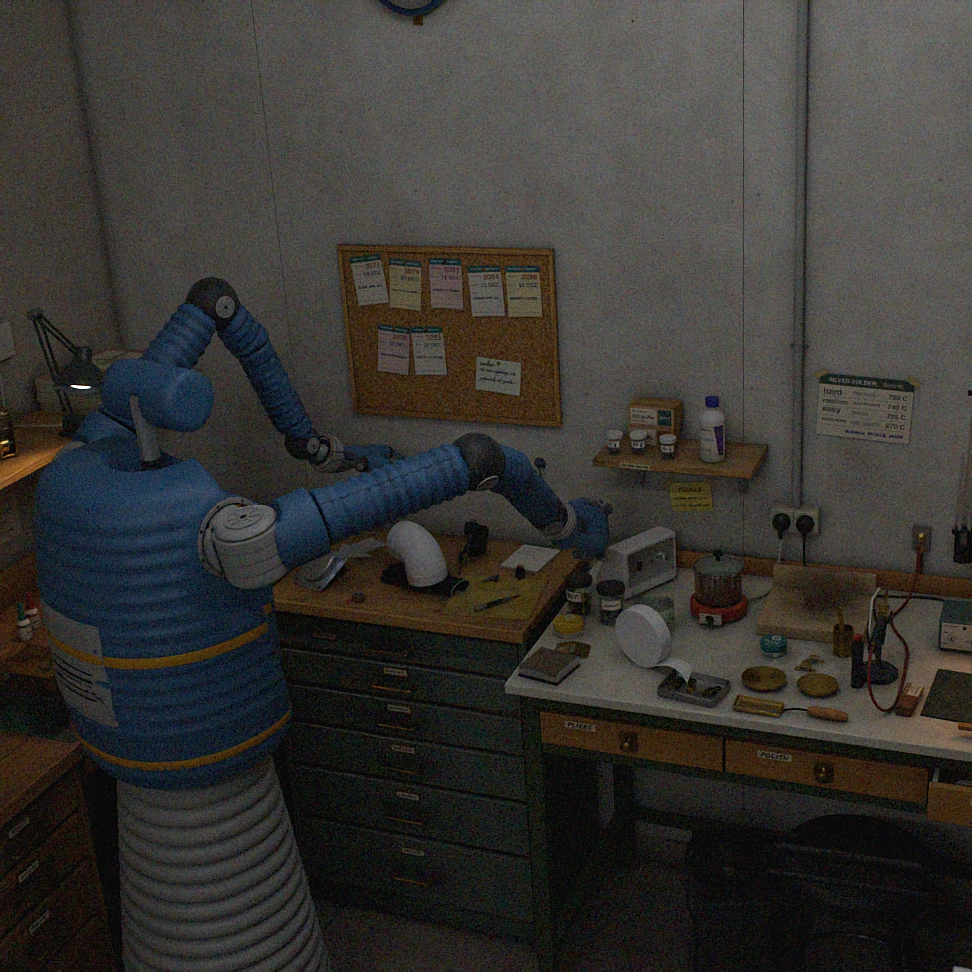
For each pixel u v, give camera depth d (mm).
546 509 2981
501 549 3763
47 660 3171
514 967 3637
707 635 3289
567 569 3622
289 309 3838
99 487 2575
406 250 3622
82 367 3280
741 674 3114
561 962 3642
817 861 3062
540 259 3495
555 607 3536
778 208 3242
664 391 3505
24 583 3751
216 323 3038
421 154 3532
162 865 2859
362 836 3771
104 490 2564
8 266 3638
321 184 3668
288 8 3531
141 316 4034
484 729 3492
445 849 3676
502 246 3535
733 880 3378
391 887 3796
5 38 3563
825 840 3127
